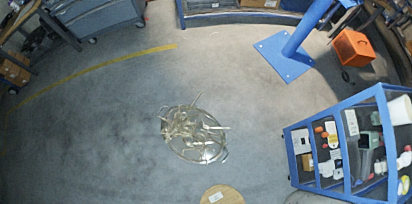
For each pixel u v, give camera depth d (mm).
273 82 1257
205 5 1114
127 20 1151
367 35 1387
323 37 1334
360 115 558
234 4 1128
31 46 936
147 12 1349
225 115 1222
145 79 1255
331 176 748
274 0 1058
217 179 1171
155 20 1332
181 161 1184
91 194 1147
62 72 1278
